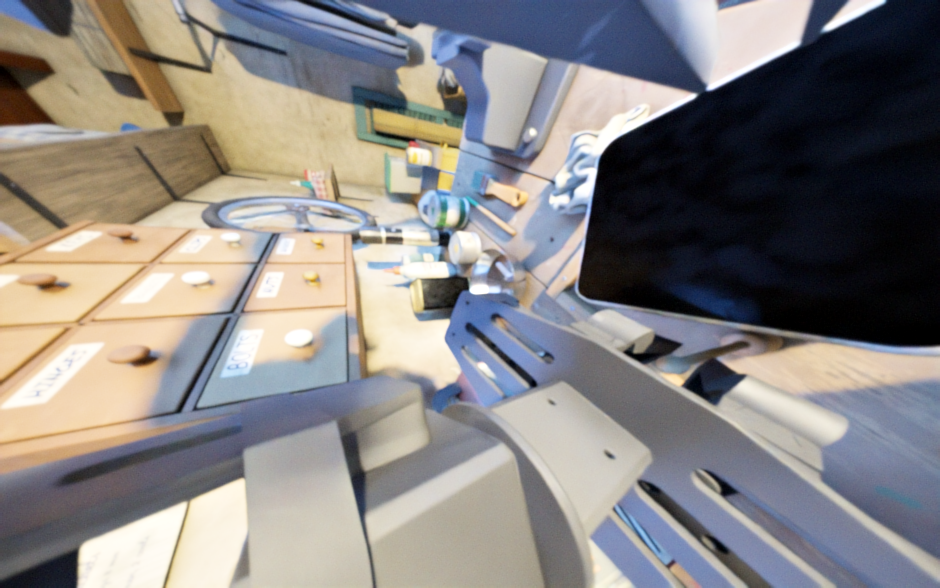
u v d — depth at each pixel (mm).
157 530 254
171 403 227
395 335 567
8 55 882
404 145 1539
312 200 957
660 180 87
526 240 362
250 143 1352
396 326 592
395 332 575
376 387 51
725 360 173
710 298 78
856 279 55
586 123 248
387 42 913
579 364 63
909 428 115
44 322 271
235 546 263
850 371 128
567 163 259
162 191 870
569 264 275
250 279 405
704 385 89
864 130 52
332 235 593
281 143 1391
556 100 265
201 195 1023
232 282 382
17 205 491
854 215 54
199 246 445
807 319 61
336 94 1290
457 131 1442
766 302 67
